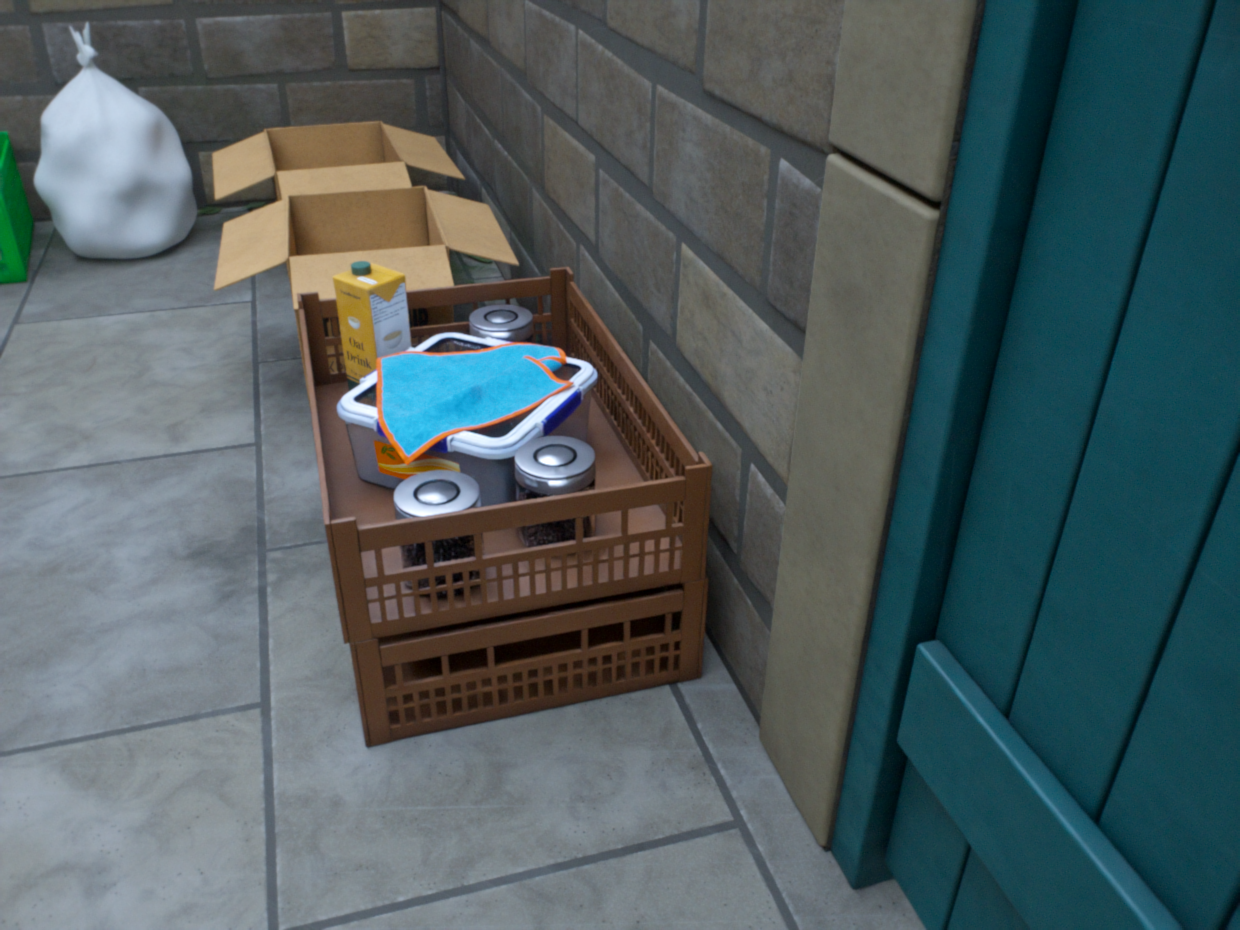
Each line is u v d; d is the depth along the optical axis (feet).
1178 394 1.862
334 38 8.647
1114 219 1.948
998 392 2.360
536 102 5.946
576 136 5.229
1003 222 2.197
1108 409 2.035
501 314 5.008
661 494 3.635
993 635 2.516
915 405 2.567
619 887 3.354
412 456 4.007
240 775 3.726
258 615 4.480
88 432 5.779
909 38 2.311
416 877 3.378
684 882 3.374
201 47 8.397
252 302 7.351
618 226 4.749
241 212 8.985
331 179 7.291
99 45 8.181
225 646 4.308
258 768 3.754
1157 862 2.087
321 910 3.272
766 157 3.169
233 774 3.729
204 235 8.487
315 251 6.625
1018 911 2.456
